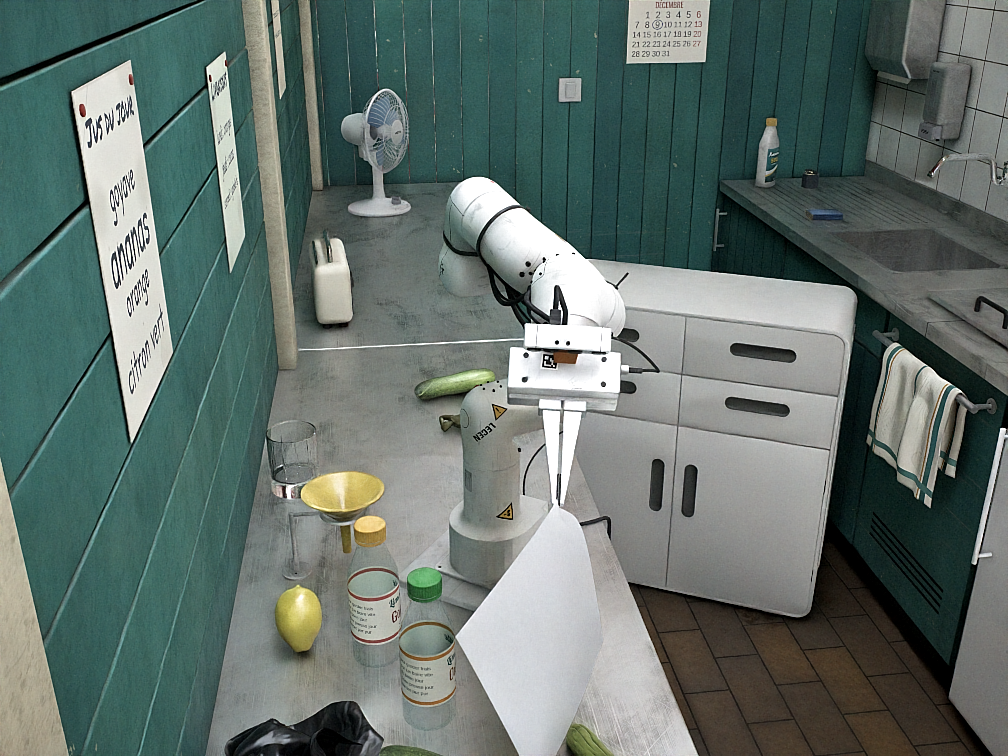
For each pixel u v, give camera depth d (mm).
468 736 1174
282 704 1223
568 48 3659
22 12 662
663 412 2741
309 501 1415
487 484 1382
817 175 3762
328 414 1962
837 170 3982
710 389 2667
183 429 1110
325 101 3621
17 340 619
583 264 1116
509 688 1010
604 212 3925
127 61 934
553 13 3604
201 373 1238
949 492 2466
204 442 1232
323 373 2145
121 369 852
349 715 1141
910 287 2726
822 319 2565
